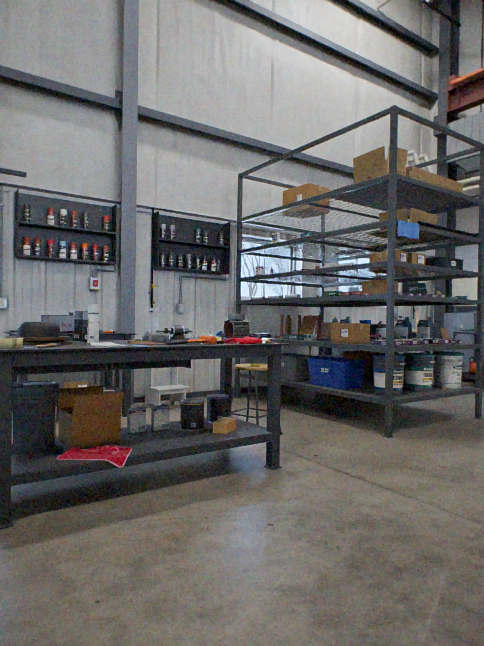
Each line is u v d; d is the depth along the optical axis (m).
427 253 8.904
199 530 2.248
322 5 7.457
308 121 7.322
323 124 7.502
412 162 8.839
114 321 5.461
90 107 5.404
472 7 8.479
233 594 1.729
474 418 4.994
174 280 5.890
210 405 3.460
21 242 4.858
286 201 5.786
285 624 1.563
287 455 3.521
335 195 4.699
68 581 1.797
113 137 5.543
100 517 2.377
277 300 5.399
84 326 2.881
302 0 7.219
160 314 5.793
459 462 3.411
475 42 8.428
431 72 9.117
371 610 1.646
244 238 6.643
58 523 2.301
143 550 2.046
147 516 2.398
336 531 2.260
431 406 5.678
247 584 1.795
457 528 2.314
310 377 5.069
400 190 4.680
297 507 2.543
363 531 2.265
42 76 5.113
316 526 2.312
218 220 6.224
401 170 4.463
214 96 6.340
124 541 2.126
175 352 2.749
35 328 2.619
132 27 5.402
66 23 5.210
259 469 3.181
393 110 4.088
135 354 2.608
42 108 5.092
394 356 4.327
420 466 3.302
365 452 3.634
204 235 6.019
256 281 6.230
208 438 3.008
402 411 5.330
